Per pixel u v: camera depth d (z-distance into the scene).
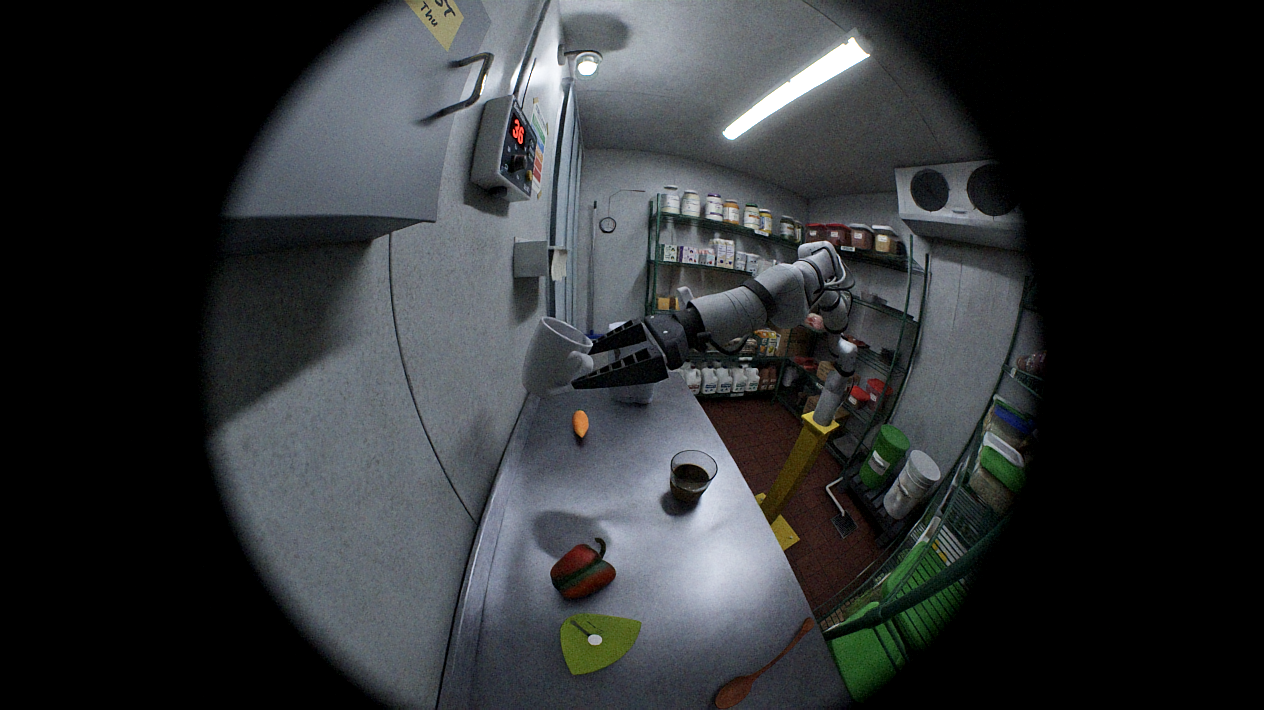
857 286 1.464
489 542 0.277
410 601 0.083
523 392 0.652
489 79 0.171
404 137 0.061
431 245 0.217
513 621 0.170
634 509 0.409
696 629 0.172
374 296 0.138
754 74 0.443
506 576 0.245
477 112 0.198
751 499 0.408
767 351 2.167
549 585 0.246
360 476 0.101
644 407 0.747
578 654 0.130
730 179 1.813
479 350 0.385
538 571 0.268
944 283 0.504
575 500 0.422
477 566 0.216
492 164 0.254
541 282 0.838
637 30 0.311
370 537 0.084
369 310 0.133
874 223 1.070
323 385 0.079
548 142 0.633
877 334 1.275
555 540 0.332
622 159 1.719
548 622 0.182
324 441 0.072
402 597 0.077
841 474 1.197
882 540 0.539
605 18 0.244
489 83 0.179
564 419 0.672
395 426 0.166
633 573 0.281
